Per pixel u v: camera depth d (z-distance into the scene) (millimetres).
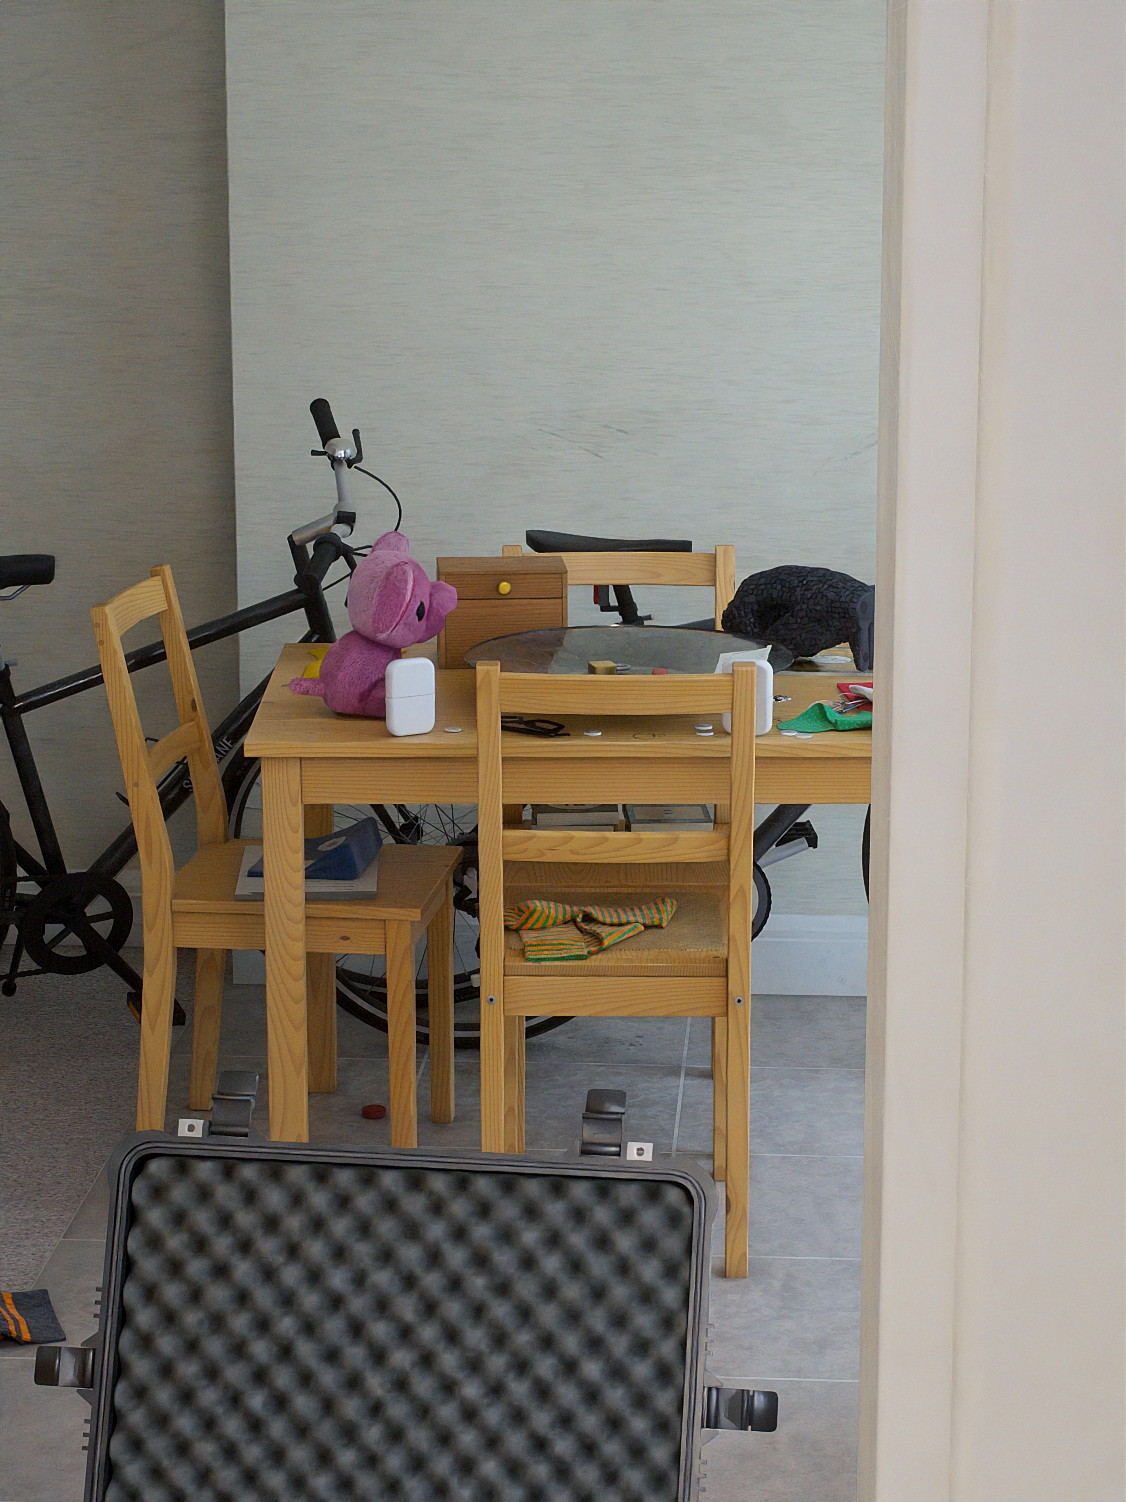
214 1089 5625
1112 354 430
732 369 6014
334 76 5950
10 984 5977
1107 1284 457
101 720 6472
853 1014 6121
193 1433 3300
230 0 5934
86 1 6179
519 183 5969
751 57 5893
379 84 5948
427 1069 5816
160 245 6267
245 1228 3323
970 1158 456
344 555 5490
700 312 5996
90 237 6272
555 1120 5559
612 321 6010
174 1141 3344
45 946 5719
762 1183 5270
